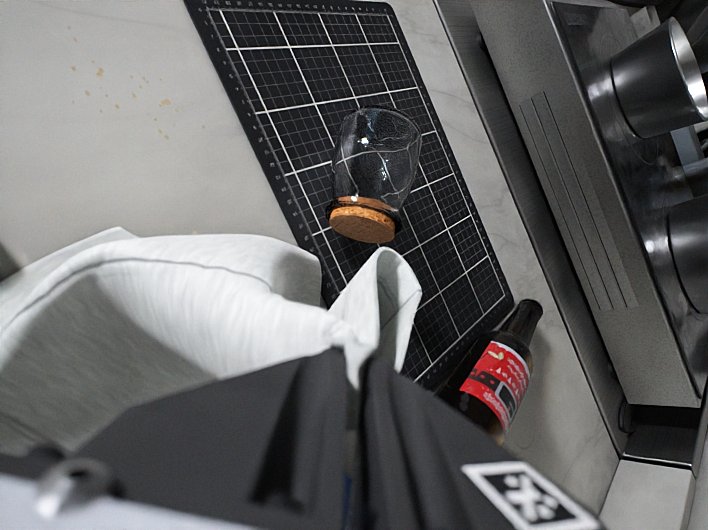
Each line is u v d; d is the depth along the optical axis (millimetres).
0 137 205
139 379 213
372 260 172
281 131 310
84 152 227
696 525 454
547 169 520
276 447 61
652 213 535
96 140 232
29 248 203
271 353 125
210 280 158
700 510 467
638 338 528
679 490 477
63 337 183
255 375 74
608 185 484
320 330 108
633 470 530
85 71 235
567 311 547
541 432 452
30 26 223
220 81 289
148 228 240
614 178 481
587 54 497
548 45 471
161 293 162
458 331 393
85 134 229
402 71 420
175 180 255
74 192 220
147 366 213
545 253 541
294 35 337
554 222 576
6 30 215
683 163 1039
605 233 504
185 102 270
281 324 126
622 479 524
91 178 227
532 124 513
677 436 550
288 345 119
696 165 958
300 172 313
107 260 175
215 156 275
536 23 471
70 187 219
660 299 499
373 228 292
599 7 572
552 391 484
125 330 198
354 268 328
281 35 328
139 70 255
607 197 490
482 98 518
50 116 220
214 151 276
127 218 234
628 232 489
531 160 569
